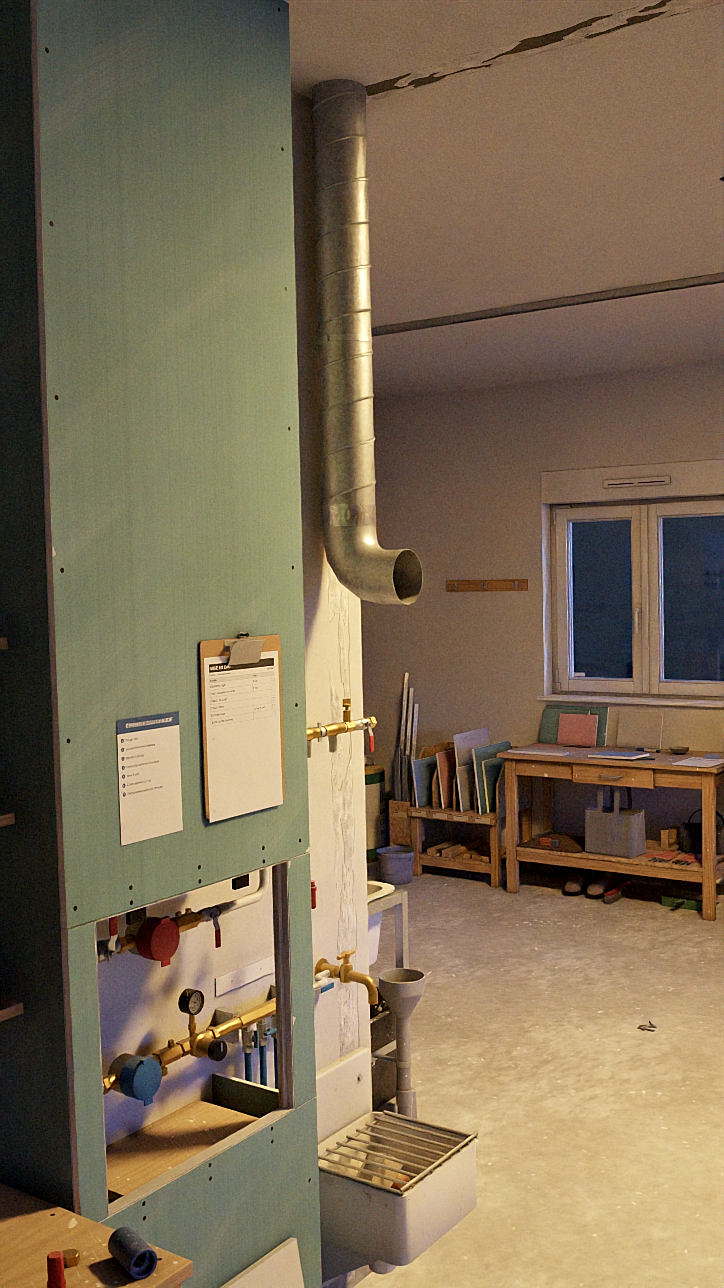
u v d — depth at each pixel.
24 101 1.904
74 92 1.944
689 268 4.615
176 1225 2.171
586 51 2.656
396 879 7.226
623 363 6.717
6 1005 1.968
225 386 2.251
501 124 3.089
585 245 4.265
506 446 7.421
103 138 1.996
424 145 3.232
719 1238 3.285
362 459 2.841
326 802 2.985
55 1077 1.997
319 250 2.833
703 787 6.297
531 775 6.871
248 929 2.752
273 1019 2.723
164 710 2.133
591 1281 3.102
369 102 2.926
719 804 6.795
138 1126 2.476
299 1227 2.465
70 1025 1.968
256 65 2.308
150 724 2.105
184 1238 2.188
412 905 6.774
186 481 2.171
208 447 2.216
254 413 2.319
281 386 2.384
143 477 2.084
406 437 7.825
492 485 7.492
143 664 2.091
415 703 7.905
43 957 1.995
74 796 1.968
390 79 2.797
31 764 1.982
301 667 2.448
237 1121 2.505
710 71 2.772
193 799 2.196
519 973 5.568
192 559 2.186
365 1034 3.135
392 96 2.892
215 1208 2.256
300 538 2.440
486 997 5.261
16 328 1.943
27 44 1.893
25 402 1.940
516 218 3.923
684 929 6.180
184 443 2.165
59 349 1.929
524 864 7.444
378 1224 2.692
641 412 6.920
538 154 3.319
